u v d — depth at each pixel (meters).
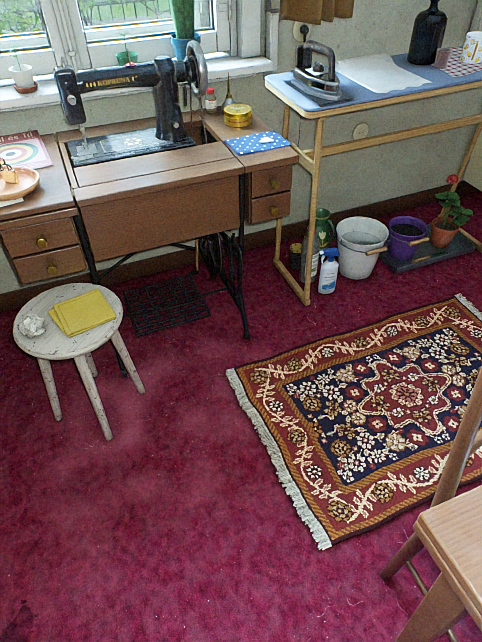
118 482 1.510
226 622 1.233
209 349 1.914
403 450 1.571
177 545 1.370
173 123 1.461
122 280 2.229
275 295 2.147
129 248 1.477
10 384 1.801
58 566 1.336
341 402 1.712
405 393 1.737
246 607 1.256
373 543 1.367
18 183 1.322
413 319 2.010
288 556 1.345
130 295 1.955
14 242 1.299
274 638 1.207
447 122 1.939
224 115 1.611
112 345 1.938
